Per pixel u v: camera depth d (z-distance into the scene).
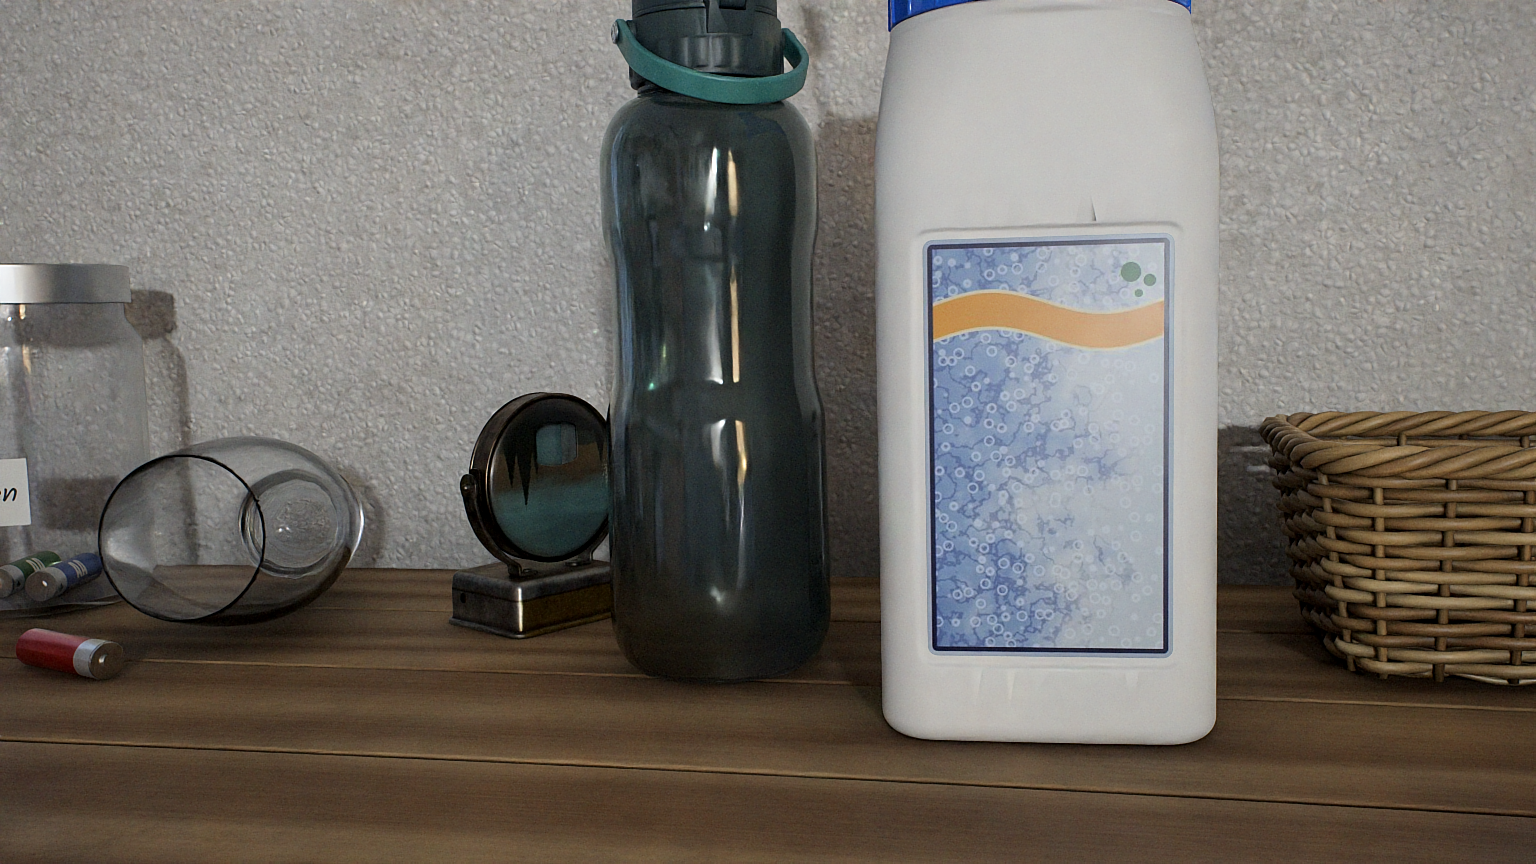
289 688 0.500
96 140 0.759
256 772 0.410
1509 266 0.619
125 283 0.663
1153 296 0.397
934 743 0.420
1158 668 0.407
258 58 0.734
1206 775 0.388
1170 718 0.407
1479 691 0.463
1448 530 0.449
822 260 0.682
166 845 0.356
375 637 0.574
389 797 0.385
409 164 0.723
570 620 0.584
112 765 0.420
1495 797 0.368
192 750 0.432
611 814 0.368
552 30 0.699
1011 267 0.401
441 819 0.368
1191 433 0.400
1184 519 0.402
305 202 0.737
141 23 0.746
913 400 0.409
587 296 0.710
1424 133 0.621
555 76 0.702
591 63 0.697
